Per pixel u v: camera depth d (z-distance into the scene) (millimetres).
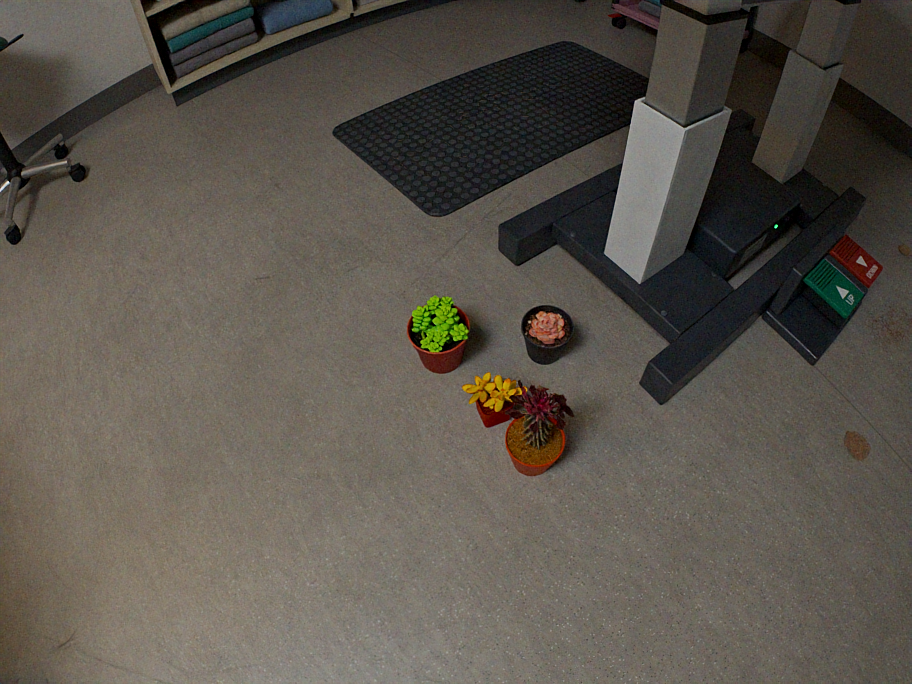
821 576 714
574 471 848
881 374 923
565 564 765
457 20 1832
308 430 898
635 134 755
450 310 870
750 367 945
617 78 1528
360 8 1739
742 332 974
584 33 1755
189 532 791
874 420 866
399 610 731
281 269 1106
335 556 777
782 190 1052
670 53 617
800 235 1034
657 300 936
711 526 783
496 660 687
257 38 1606
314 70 1632
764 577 727
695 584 733
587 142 1320
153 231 1207
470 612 729
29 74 1288
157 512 808
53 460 854
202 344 1003
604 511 809
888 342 967
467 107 1420
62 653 642
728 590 722
